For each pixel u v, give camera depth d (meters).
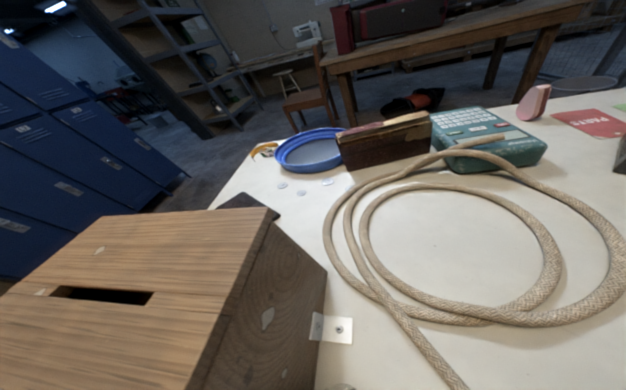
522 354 0.160
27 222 1.076
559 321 0.161
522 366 0.155
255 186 0.437
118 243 0.155
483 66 2.587
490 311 0.169
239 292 0.109
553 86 1.423
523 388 0.147
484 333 0.175
